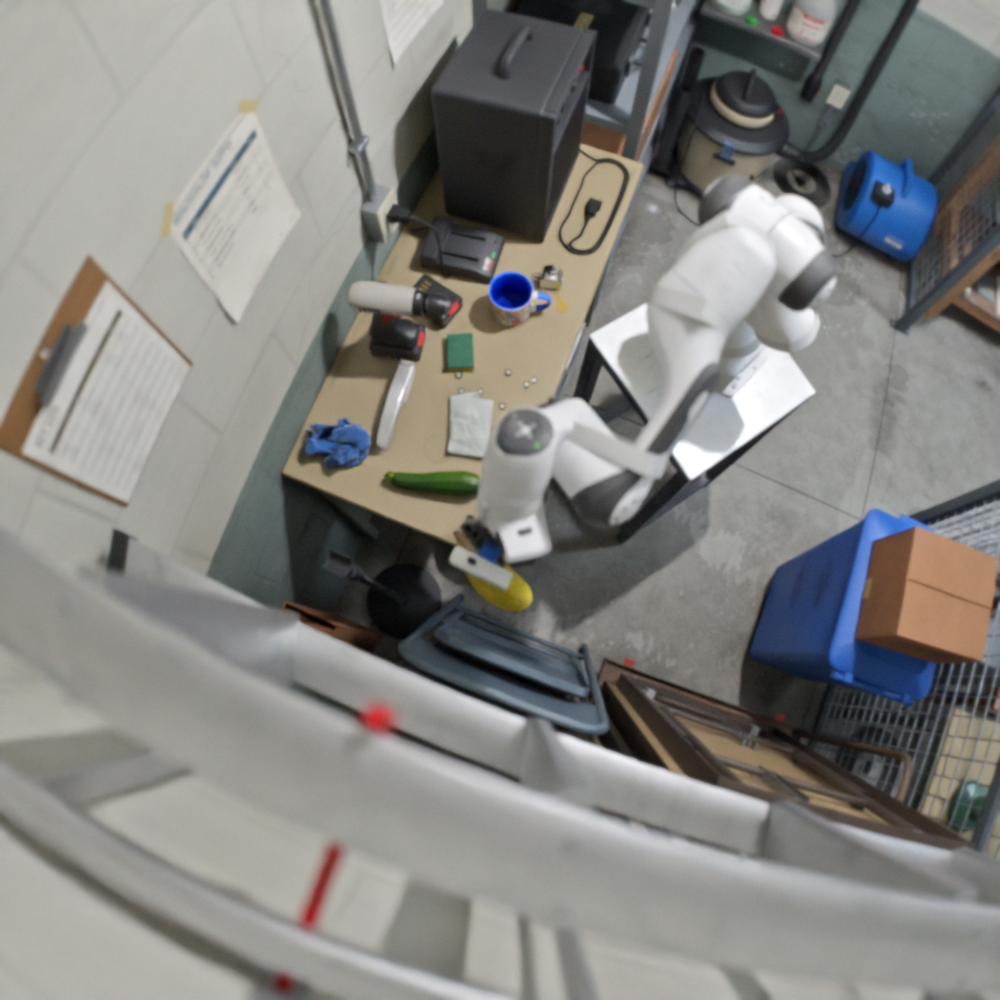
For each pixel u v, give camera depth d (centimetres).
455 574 228.7
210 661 33.9
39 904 28.2
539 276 152.0
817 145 258.3
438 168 158.8
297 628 78.7
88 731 59.8
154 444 91.5
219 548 125.8
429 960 46.0
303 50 82.2
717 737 166.6
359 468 143.0
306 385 139.1
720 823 72.1
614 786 73.7
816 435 238.4
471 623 207.7
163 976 28.7
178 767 57.6
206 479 111.4
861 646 144.5
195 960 32.1
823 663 153.6
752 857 88.3
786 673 221.1
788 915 31.9
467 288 151.4
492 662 144.4
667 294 79.8
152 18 52.3
